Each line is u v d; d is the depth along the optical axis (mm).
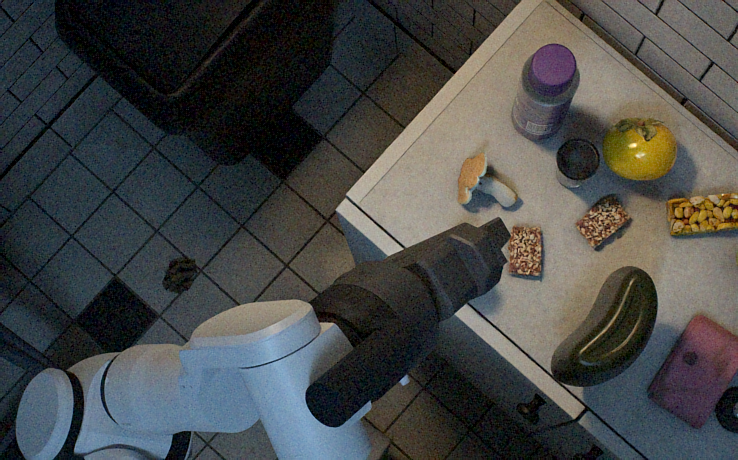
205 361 1041
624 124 1562
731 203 1582
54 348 2451
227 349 1014
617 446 1565
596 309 1440
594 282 1592
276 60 2127
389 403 2415
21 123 2265
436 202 1612
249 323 1025
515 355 1585
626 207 1603
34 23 2047
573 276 1594
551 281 1594
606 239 1598
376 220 1612
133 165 2495
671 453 1560
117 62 1875
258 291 2453
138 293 2460
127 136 2503
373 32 2515
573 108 1623
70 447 1165
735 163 1606
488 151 1619
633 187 1606
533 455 2394
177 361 1111
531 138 1612
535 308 1590
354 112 2494
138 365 1144
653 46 1577
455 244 1132
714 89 1548
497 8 1888
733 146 1652
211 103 1922
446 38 2213
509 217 1606
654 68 1633
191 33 1869
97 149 2502
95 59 1894
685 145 1611
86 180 2494
